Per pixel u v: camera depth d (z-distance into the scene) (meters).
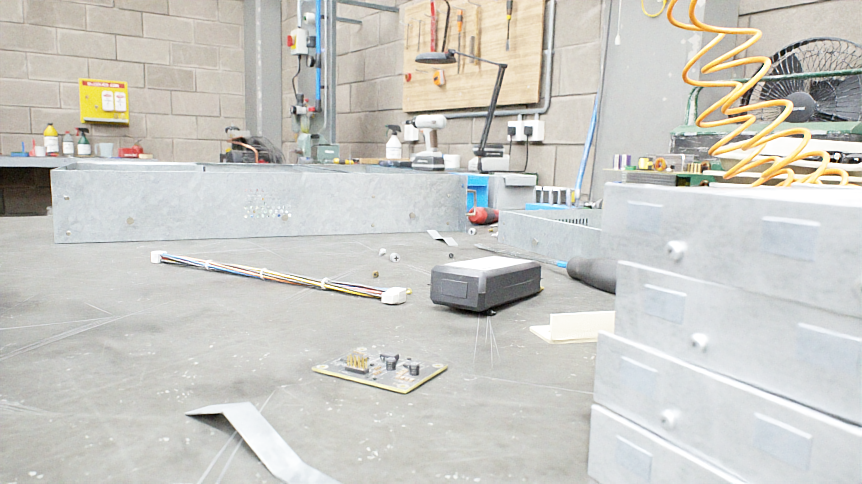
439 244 0.824
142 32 5.084
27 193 4.802
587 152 2.329
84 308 0.462
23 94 4.707
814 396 0.170
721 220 0.191
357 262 0.678
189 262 0.619
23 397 0.301
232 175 0.817
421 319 0.456
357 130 4.213
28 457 0.244
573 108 2.563
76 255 0.674
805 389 0.172
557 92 2.633
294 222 0.859
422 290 0.551
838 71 1.385
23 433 0.264
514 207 1.323
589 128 2.351
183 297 0.503
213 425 0.275
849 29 1.709
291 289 0.541
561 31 2.598
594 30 2.452
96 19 4.895
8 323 0.420
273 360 0.361
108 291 0.516
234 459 0.246
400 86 3.706
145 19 5.077
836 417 0.167
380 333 0.419
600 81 2.168
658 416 0.211
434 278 0.475
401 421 0.284
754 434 0.181
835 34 1.738
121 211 0.768
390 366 0.340
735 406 0.187
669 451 0.206
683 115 1.913
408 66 3.558
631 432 0.221
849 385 0.162
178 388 0.316
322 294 0.526
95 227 0.759
